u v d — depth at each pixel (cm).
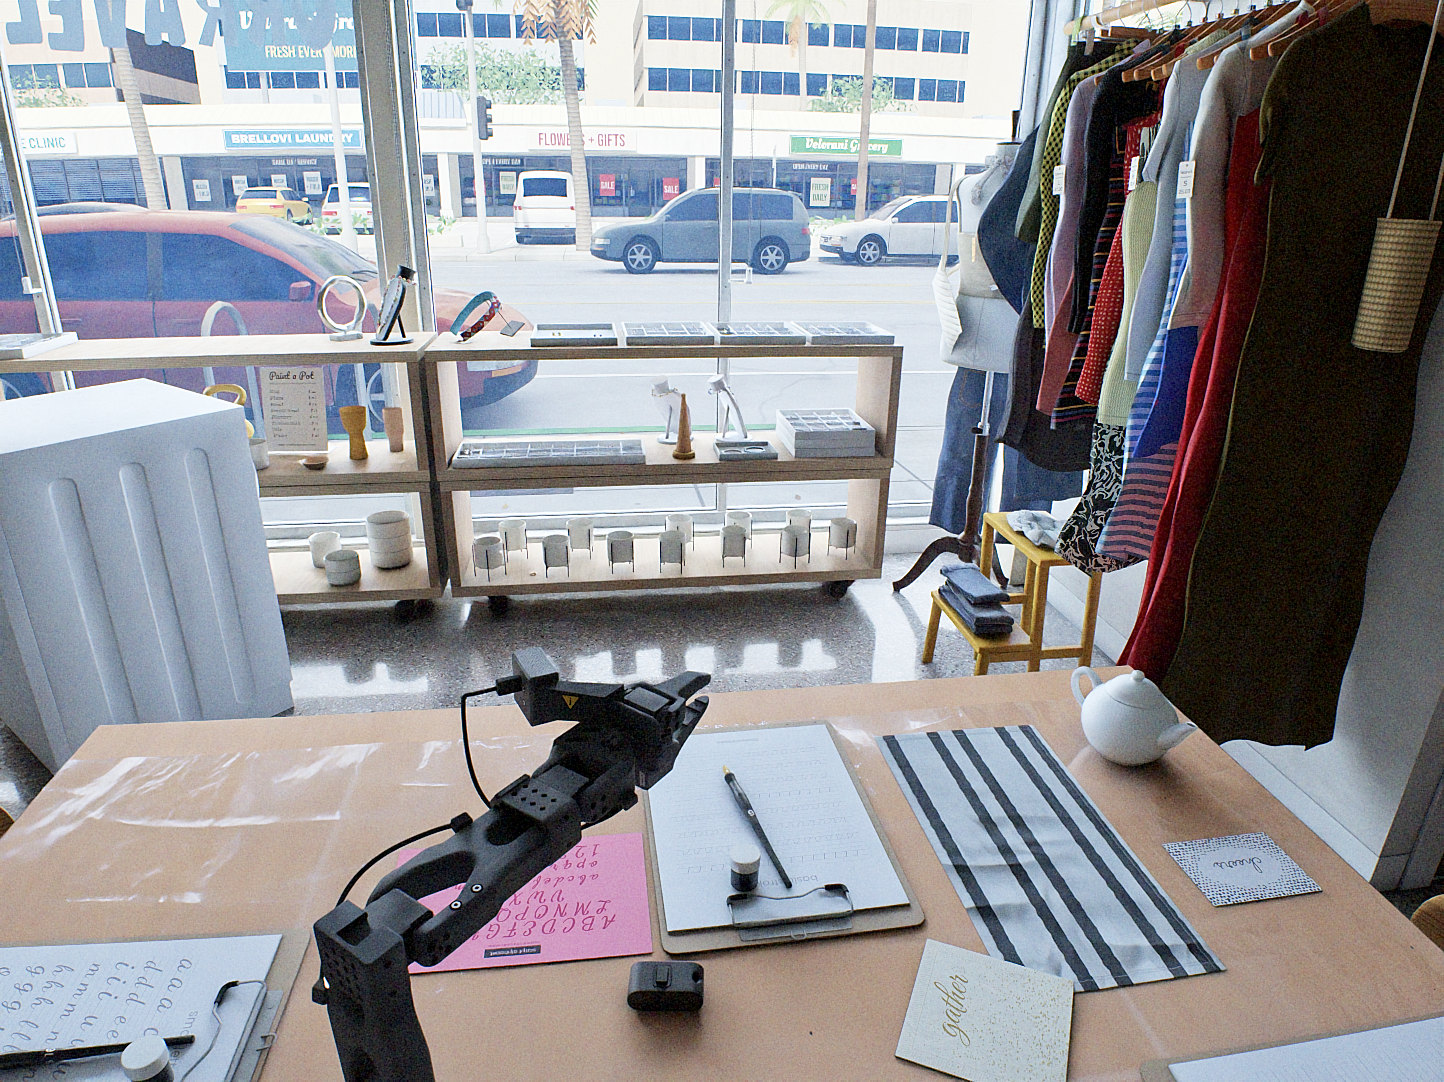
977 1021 70.2
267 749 103.6
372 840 89.5
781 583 335.2
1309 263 147.8
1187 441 168.3
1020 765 103.2
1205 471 164.4
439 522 295.8
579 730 62.6
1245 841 90.6
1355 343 145.1
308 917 79.5
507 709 113.1
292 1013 69.8
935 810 95.4
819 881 84.6
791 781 99.2
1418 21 135.2
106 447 194.7
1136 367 182.3
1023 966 75.3
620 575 305.4
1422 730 170.7
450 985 73.0
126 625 206.8
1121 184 187.2
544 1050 67.5
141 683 212.6
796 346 280.3
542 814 54.0
